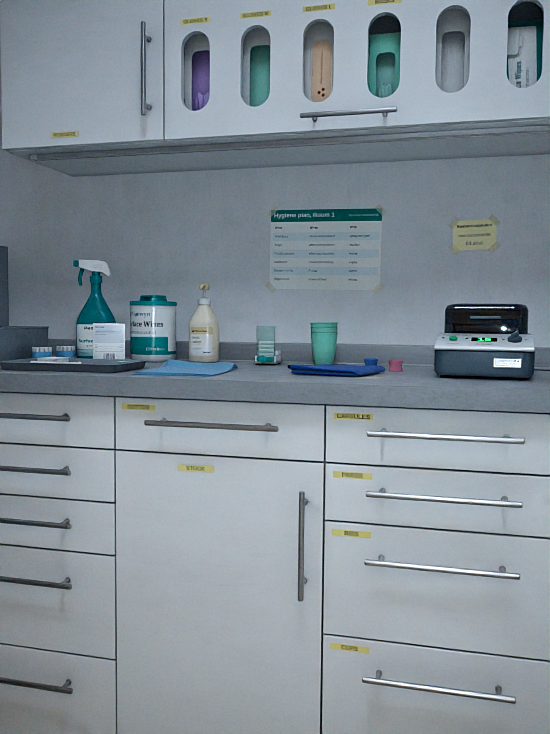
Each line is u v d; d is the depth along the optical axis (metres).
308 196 1.836
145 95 1.550
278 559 1.314
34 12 1.642
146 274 1.965
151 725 1.402
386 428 1.248
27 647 1.469
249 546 1.327
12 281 2.074
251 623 1.335
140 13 1.576
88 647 1.428
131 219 1.966
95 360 1.627
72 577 1.427
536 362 1.700
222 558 1.342
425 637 1.253
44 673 1.458
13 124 1.673
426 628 1.252
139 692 1.405
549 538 1.197
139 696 1.405
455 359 1.369
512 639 1.215
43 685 1.420
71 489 1.416
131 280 1.977
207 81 1.614
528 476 1.193
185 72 1.603
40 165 2.028
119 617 1.406
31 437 1.432
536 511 1.193
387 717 1.279
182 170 1.903
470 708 1.241
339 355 1.821
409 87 1.440
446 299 1.764
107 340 1.670
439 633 1.246
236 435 1.320
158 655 1.389
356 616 1.283
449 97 1.422
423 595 1.250
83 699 1.438
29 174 2.038
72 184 2.006
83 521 1.413
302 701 1.319
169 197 1.934
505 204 1.715
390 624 1.268
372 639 1.285
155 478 1.367
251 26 1.517
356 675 1.289
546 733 1.210
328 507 1.284
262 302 1.885
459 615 1.236
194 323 1.790
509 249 1.719
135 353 1.809
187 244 1.929
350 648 1.289
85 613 1.425
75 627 1.433
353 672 1.291
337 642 1.295
